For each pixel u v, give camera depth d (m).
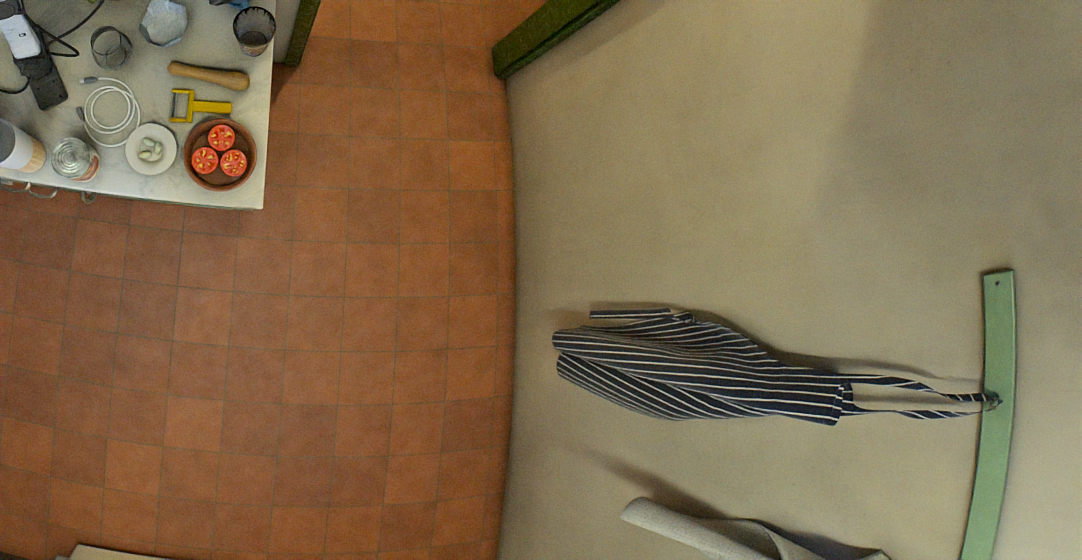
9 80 1.113
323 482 1.388
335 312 1.659
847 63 0.581
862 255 0.476
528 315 1.545
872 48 0.530
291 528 1.310
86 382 1.535
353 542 1.278
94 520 1.304
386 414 1.494
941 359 0.267
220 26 1.176
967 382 0.208
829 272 0.533
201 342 1.612
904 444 0.261
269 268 1.728
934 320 0.304
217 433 1.470
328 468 1.412
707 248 0.854
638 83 1.203
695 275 0.868
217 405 1.515
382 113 1.973
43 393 1.507
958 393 0.214
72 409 1.488
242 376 1.562
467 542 1.249
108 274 1.707
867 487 0.282
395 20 2.141
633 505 0.644
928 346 0.298
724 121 0.878
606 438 0.973
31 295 1.660
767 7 0.786
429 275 1.709
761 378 0.557
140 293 1.682
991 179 0.275
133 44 1.155
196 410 1.506
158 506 1.342
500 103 1.987
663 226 1.014
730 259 0.780
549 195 1.577
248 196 1.018
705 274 0.839
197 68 1.103
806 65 0.675
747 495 0.502
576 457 1.058
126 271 1.714
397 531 1.290
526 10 2.166
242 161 1.019
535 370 1.410
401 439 1.450
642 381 0.831
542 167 1.653
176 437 1.460
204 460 1.425
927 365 0.286
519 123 1.867
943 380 0.248
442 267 1.720
